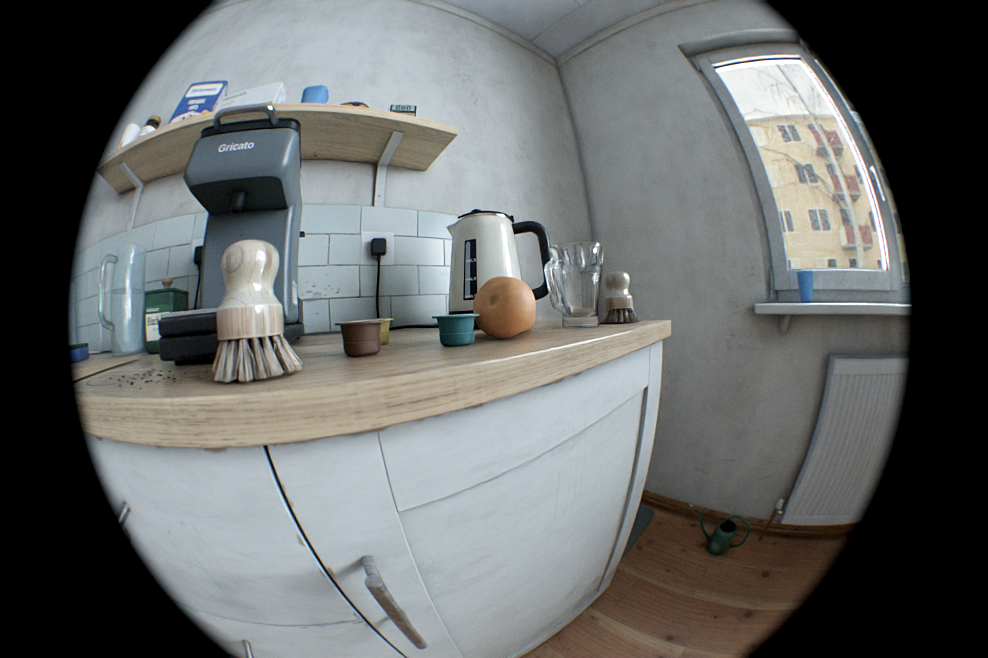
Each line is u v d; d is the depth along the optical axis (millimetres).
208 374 108
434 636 140
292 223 271
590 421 264
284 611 64
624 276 394
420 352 214
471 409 176
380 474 136
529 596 238
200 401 67
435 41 616
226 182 148
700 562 422
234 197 173
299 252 468
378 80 528
